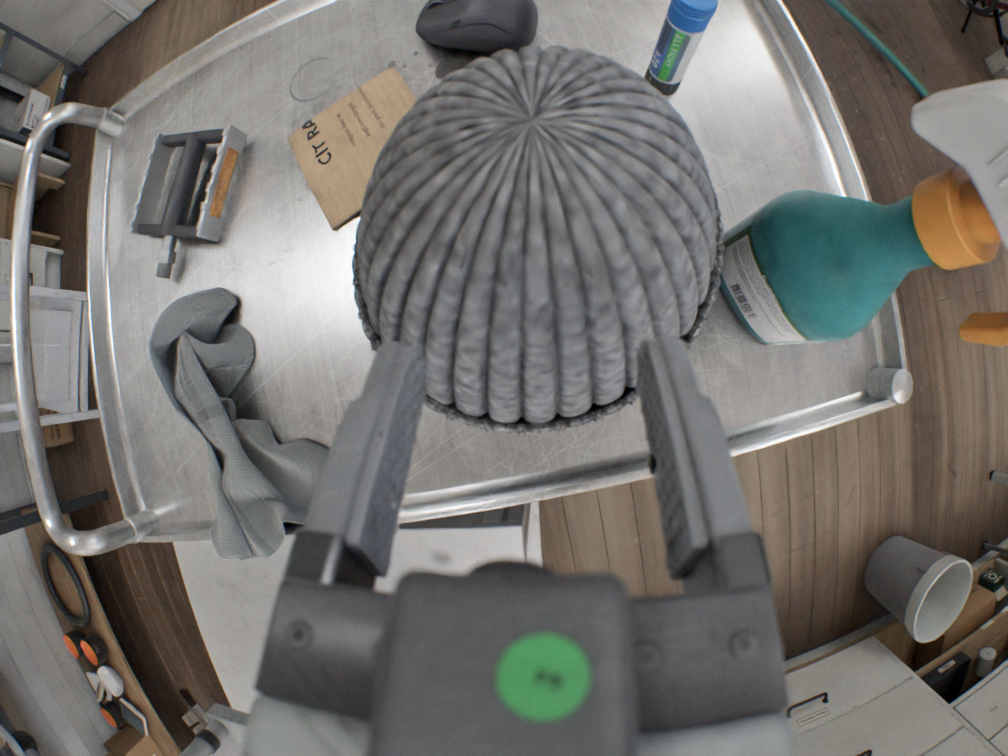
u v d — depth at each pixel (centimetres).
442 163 10.7
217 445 26.4
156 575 122.3
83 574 102.3
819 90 22.8
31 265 102.0
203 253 29.1
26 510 105.2
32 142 21.7
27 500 113.6
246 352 28.4
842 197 14.5
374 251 14.9
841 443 99.9
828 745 62.9
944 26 81.7
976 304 91.6
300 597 5.8
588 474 26.9
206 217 26.5
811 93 23.8
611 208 10.8
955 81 84.6
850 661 86.0
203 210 26.1
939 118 6.7
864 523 100.1
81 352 97.7
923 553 82.1
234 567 42.5
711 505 7.2
